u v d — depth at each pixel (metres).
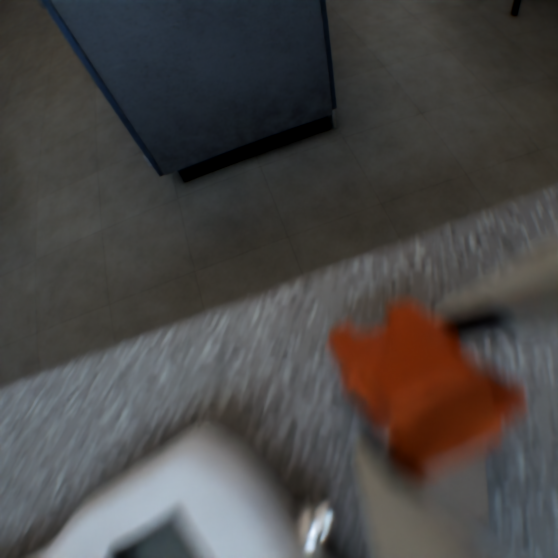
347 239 1.170
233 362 0.139
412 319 0.105
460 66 1.386
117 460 0.132
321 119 1.297
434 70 1.397
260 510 0.093
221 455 0.102
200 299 1.180
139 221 1.346
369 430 0.122
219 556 0.088
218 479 0.096
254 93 1.114
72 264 1.331
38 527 0.126
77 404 0.144
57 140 1.650
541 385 0.116
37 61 2.059
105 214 1.393
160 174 1.290
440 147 1.244
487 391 0.073
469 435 0.075
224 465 0.100
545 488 0.103
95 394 0.144
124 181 1.442
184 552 0.092
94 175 1.493
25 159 1.650
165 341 0.148
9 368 1.212
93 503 0.101
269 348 0.139
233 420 0.131
